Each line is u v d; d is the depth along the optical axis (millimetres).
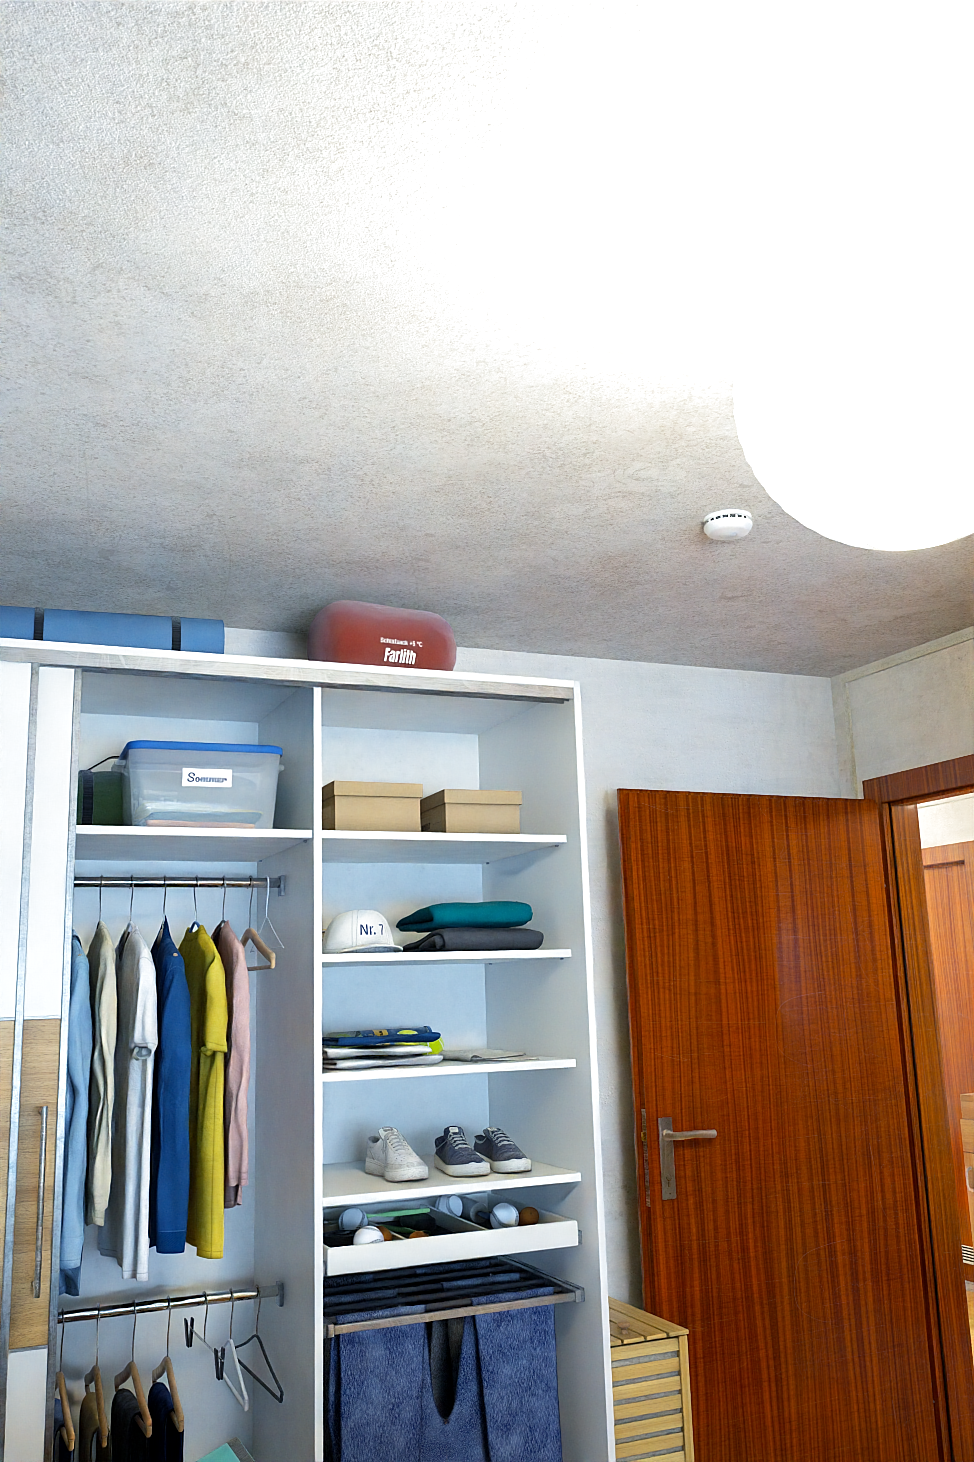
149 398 2175
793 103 1494
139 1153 2717
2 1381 2402
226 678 2877
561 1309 3076
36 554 2912
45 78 1415
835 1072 3756
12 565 2980
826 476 1479
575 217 1702
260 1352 3098
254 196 1635
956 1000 6321
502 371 2120
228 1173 2747
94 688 3055
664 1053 3521
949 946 6385
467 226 1714
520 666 3881
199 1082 2838
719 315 1964
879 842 4006
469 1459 2880
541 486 2611
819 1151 3676
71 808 2689
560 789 3237
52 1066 2577
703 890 3685
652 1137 3453
